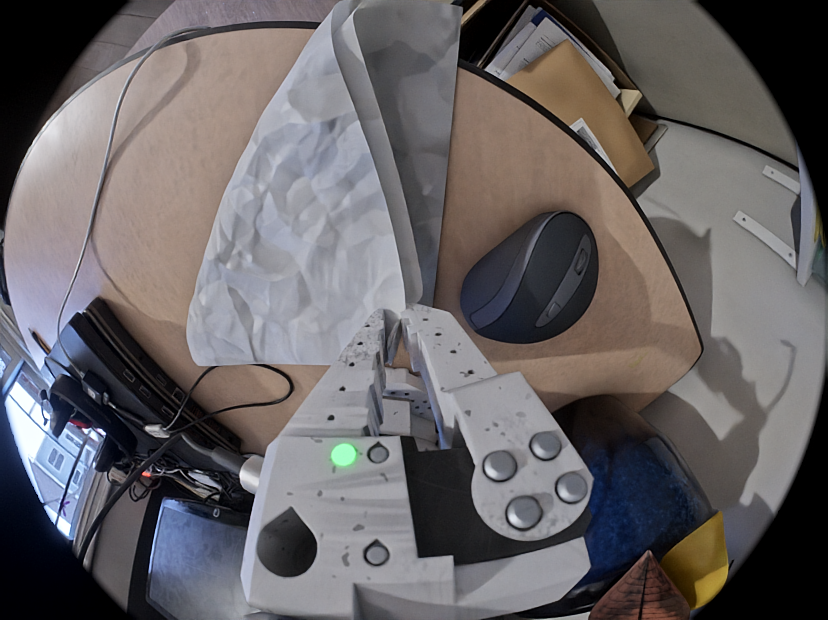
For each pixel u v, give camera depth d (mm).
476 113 119
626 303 194
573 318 153
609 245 163
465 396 59
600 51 338
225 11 418
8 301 275
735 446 173
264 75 99
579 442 220
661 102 371
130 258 152
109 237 138
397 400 197
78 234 129
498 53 371
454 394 60
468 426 53
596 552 130
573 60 330
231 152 122
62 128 71
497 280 150
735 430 183
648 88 369
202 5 374
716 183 295
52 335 204
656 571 74
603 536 136
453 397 59
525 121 120
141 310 184
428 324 99
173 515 369
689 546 72
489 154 132
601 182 137
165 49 73
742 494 130
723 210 279
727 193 271
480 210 151
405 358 220
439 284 180
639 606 68
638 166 405
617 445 192
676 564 72
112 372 166
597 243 162
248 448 336
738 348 219
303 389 244
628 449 182
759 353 184
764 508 88
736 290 242
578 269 140
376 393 81
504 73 386
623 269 175
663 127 423
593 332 212
